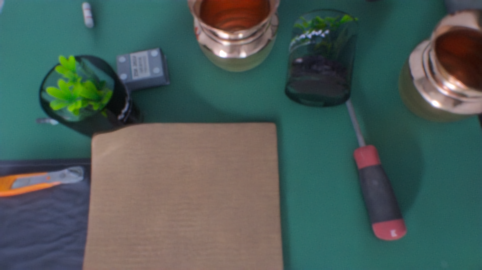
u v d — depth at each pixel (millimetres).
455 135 375
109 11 457
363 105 393
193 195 359
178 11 452
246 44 348
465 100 314
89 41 441
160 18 449
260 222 346
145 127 367
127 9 457
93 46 438
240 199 355
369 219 348
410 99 353
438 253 334
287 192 361
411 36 423
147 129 368
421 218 346
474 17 316
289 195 360
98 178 359
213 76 415
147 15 452
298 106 396
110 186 359
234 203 354
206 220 349
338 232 345
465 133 376
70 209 364
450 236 339
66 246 351
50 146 392
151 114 401
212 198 357
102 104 328
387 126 383
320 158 373
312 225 348
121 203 357
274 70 414
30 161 385
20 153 390
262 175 364
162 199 358
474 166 362
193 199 357
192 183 363
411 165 366
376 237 342
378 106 392
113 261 339
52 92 291
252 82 410
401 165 366
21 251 351
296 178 366
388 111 389
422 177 361
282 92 403
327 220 349
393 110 389
